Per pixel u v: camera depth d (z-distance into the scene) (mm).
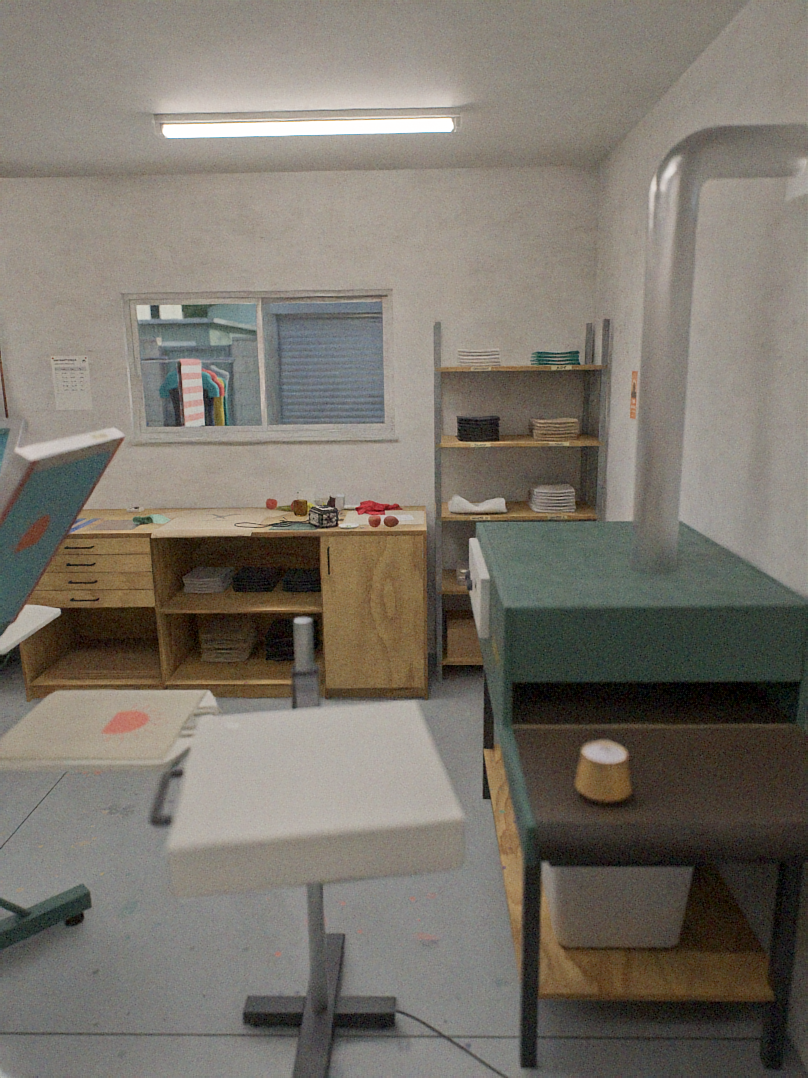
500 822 2630
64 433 4555
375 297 4429
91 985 2254
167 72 2758
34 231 4316
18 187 4269
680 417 2049
